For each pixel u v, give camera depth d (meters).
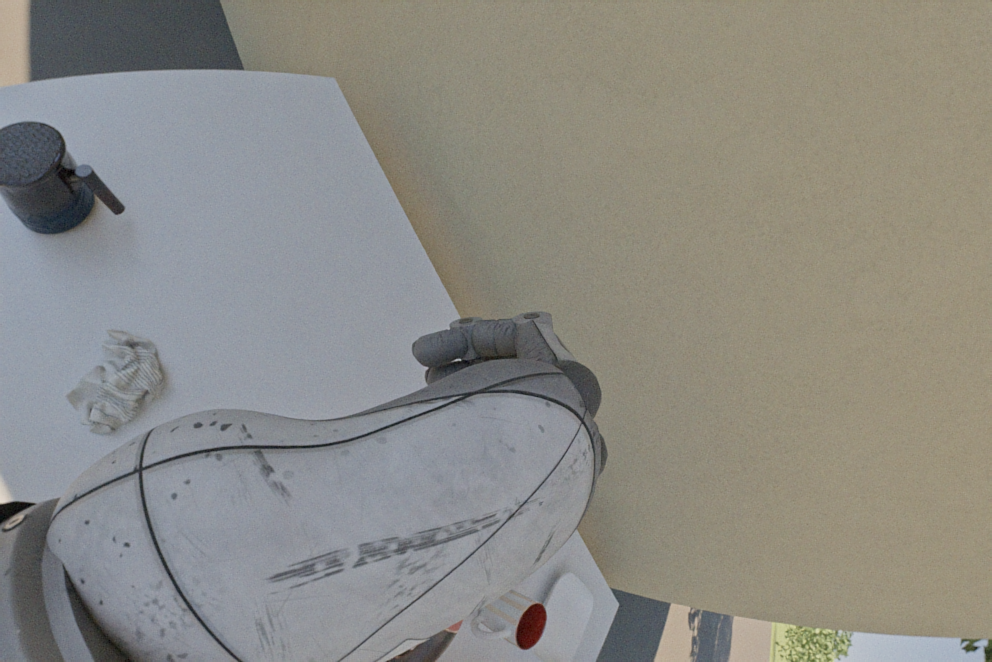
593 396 0.066
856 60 0.164
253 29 0.794
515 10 0.351
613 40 0.307
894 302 0.230
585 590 0.607
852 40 0.157
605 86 0.344
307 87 0.455
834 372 0.306
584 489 0.064
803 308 0.309
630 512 0.671
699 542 0.571
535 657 0.498
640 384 0.521
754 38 0.216
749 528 0.476
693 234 0.368
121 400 0.213
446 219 0.638
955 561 0.213
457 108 0.496
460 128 0.513
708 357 0.423
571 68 0.357
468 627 0.428
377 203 0.519
